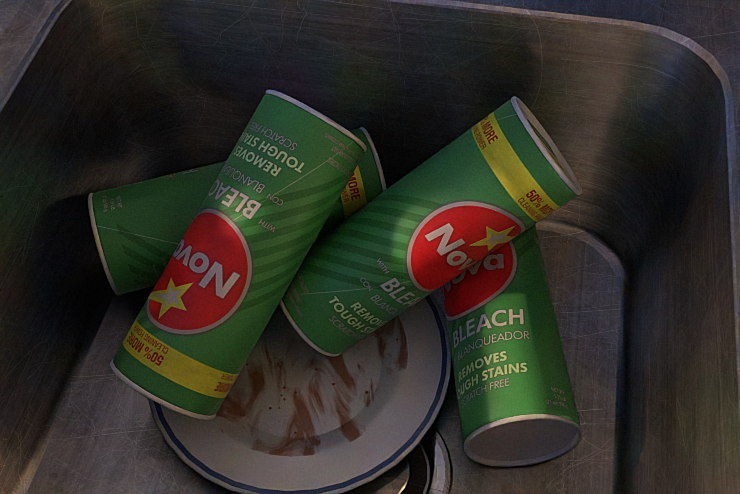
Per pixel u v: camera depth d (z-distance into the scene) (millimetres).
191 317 478
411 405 534
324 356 567
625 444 531
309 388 554
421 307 573
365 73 561
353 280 510
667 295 504
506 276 528
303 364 564
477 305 522
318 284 517
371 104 580
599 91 537
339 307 516
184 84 597
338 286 513
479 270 534
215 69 583
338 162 491
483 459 521
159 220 535
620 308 591
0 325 489
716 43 488
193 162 652
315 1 527
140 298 600
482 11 510
